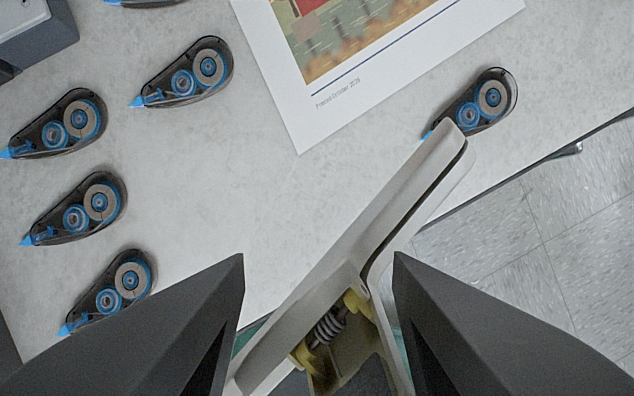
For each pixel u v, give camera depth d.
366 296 0.146
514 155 0.452
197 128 0.437
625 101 0.458
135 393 0.077
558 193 1.379
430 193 0.155
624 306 1.387
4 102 0.428
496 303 0.107
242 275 0.143
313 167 0.442
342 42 0.443
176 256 0.435
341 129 0.444
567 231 1.380
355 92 0.443
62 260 0.429
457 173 0.155
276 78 0.439
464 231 1.364
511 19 0.453
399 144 0.447
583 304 1.380
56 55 0.431
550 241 1.377
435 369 0.121
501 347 0.089
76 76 0.432
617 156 1.389
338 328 0.149
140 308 0.104
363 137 0.445
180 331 0.096
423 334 0.118
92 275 0.431
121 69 0.434
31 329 0.427
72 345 0.089
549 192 1.378
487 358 0.086
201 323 0.108
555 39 0.455
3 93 0.428
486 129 0.451
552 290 1.376
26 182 0.428
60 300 0.429
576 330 1.378
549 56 0.455
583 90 0.456
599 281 1.383
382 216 0.157
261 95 0.440
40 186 0.429
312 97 0.441
